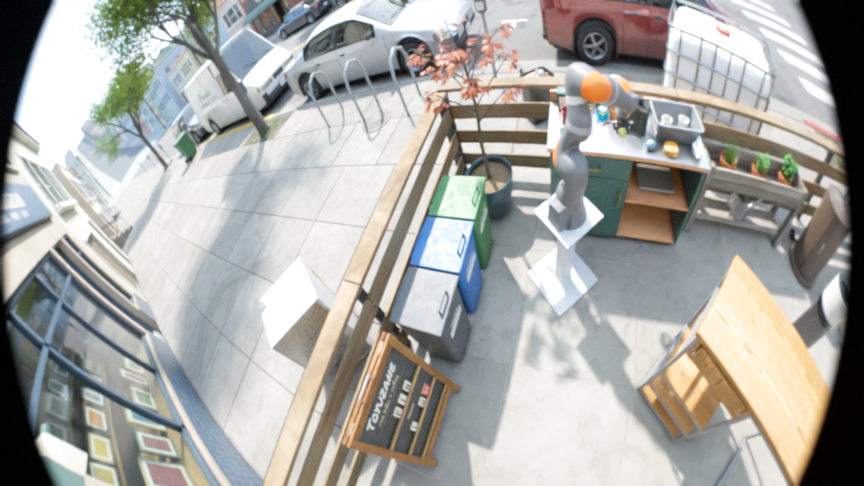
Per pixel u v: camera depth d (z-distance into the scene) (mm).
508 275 2432
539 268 2345
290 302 1940
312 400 1384
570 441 1616
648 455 1330
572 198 1488
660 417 1384
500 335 2197
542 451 1654
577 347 1925
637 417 1496
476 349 2208
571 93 1173
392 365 1521
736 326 764
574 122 1220
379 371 1431
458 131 2813
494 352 2145
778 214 1464
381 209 1933
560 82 2015
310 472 1400
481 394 2015
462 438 1892
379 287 1919
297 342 1921
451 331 1861
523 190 2827
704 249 1794
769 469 691
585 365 1837
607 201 1928
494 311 2315
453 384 2010
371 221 1908
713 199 1795
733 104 1294
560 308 2111
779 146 1110
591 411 1660
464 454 1826
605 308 1976
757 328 695
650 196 1788
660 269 1918
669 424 1319
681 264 1846
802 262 1045
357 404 1353
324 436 1511
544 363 1963
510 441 1769
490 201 2498
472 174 2670
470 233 1955
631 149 1585
